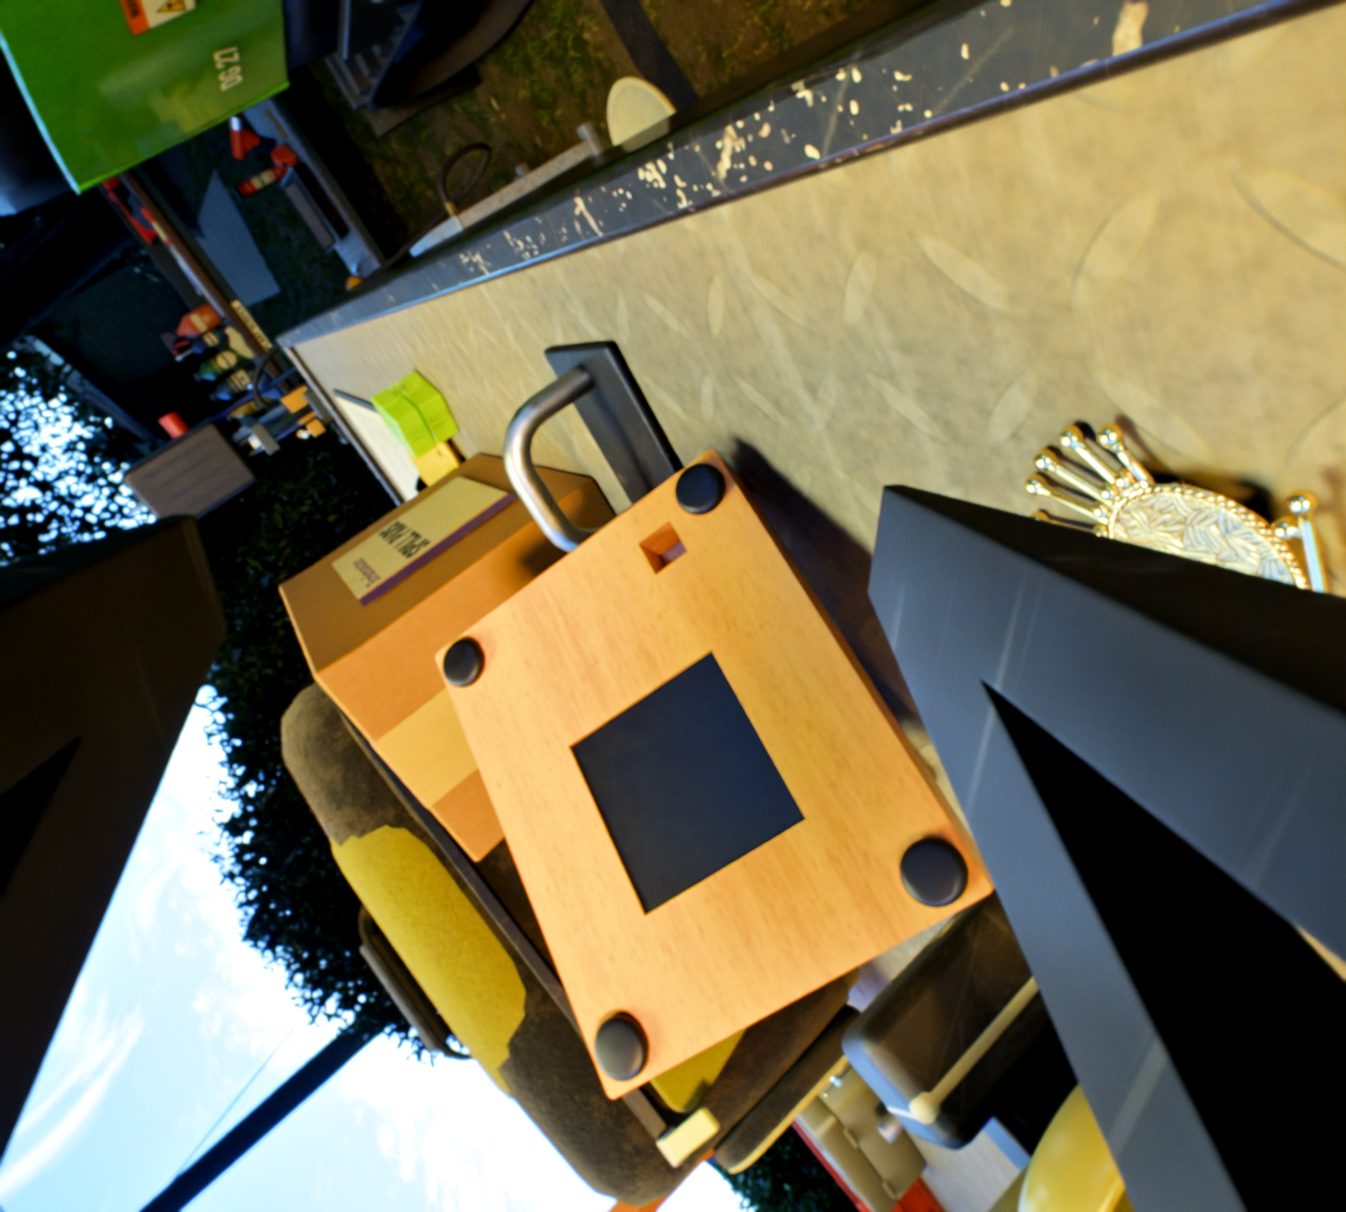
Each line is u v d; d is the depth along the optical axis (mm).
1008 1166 788
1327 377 130
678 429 332
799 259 211
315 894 6090
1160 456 164
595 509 461
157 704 60
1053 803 52
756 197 209
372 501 5730
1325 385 131
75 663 52
